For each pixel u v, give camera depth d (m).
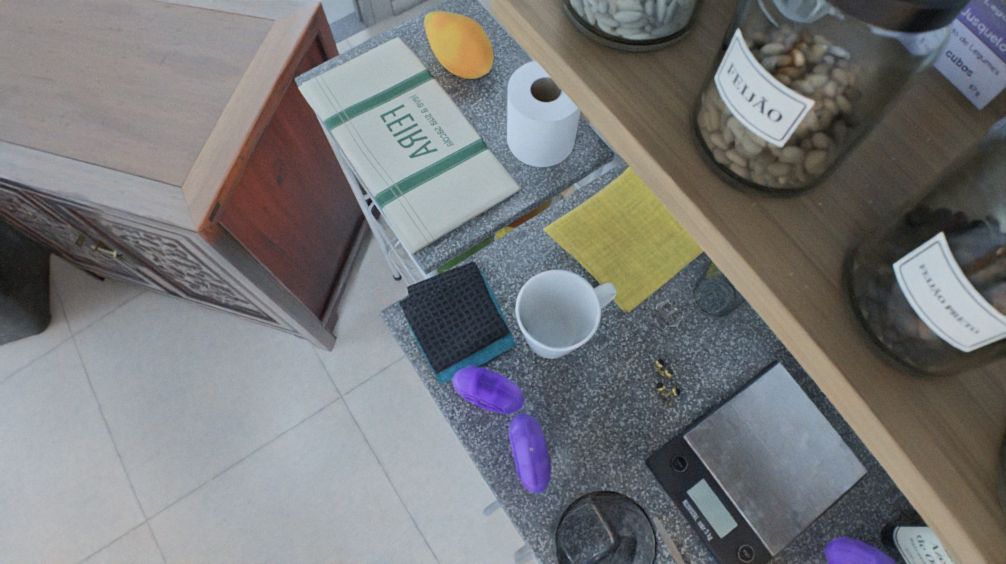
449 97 0.874
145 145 0.958
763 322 0.704
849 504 0.625
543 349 0.607
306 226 1.289
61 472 1.499
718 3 0.365
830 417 0.661
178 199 0.919
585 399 0.673
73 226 1.142
